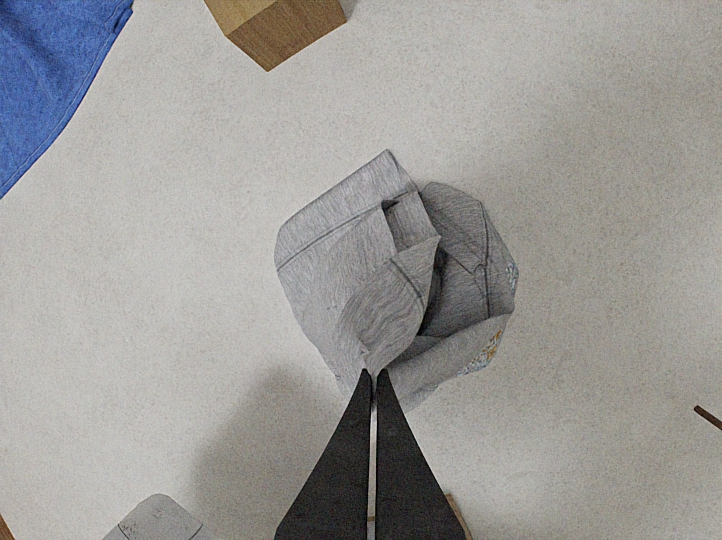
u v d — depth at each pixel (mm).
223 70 359
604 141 315
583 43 306
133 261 397
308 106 351
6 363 456
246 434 400
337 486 91
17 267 430
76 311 418
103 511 460
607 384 339
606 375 338
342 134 350
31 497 486
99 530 468
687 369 323
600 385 340
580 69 310
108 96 381
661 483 339
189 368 401
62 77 376
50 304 425
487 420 360
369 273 226
